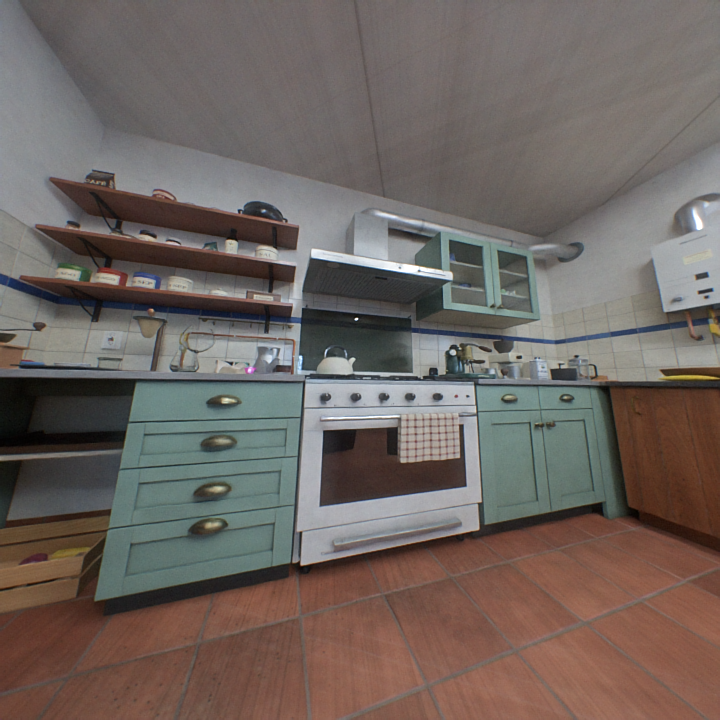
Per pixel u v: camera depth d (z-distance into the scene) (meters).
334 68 1.131
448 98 1.243
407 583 0.840
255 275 1.481
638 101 1.245
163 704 0.518
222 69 1.140
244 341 1.437
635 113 1.300
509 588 0.825
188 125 1.393
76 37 1.040
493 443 1.134
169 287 1.208
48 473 1.100
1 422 0.985
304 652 0.623
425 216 2.009
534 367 1.640
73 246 1.184
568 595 0.800
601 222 1.962
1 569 0.725
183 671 0.577
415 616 0.721
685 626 0.703
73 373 0.709
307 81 1.181
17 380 1.032
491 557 0.971
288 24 0.993
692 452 1.061
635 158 1.557
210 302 1.261
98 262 1.288
